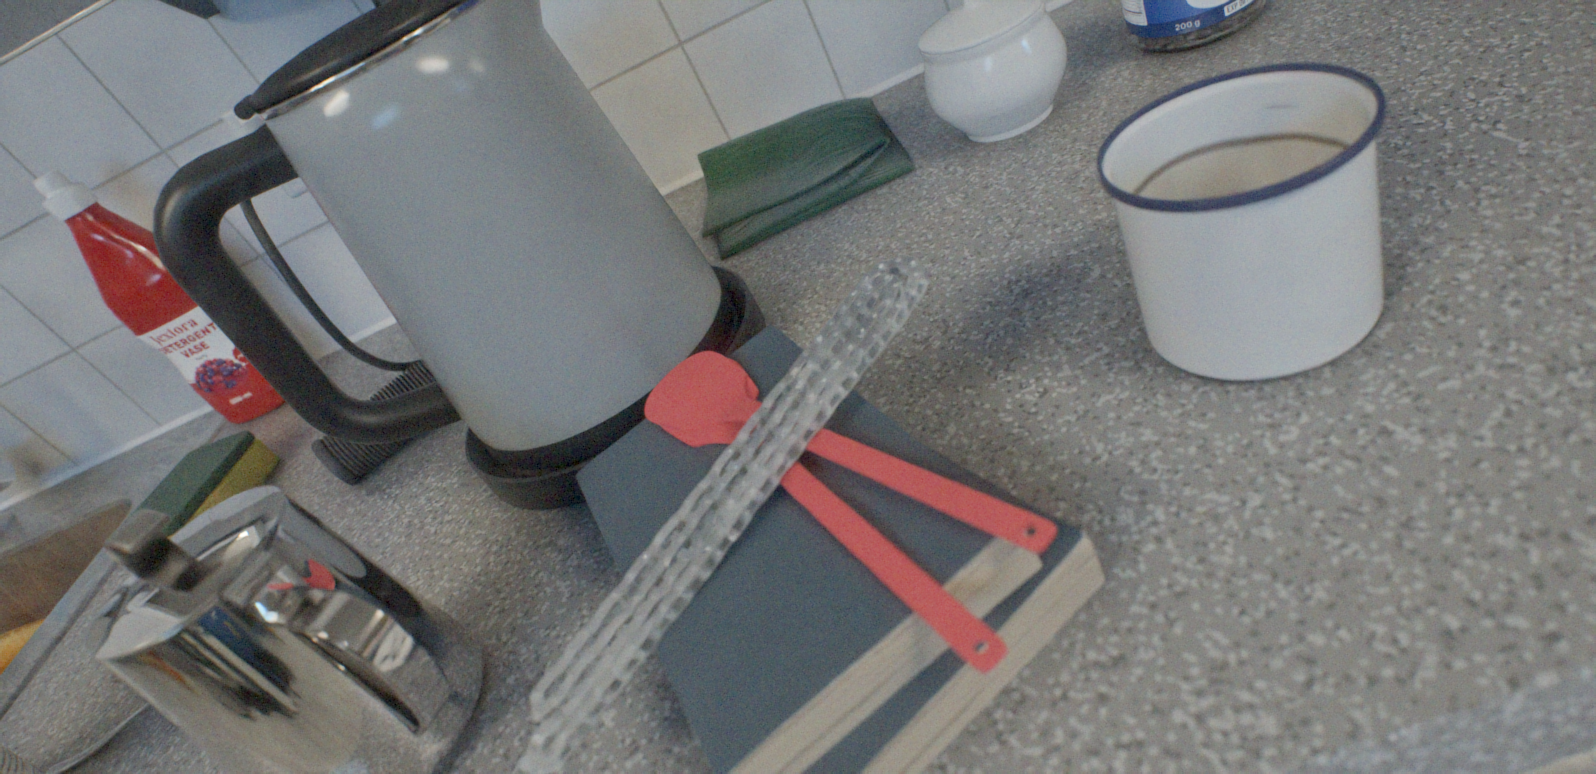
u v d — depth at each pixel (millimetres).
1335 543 251
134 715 433
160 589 286
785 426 309
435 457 535
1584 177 318
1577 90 356
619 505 344
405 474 534
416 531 476
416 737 318
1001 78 503
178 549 303
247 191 377
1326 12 493
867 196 561
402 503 507
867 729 245
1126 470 304
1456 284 305
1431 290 308
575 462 431
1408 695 214
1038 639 263
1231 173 341
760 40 673
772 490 298
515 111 366
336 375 728
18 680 532
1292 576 249
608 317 400
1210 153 337
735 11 659
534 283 382
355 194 360
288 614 279
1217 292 289
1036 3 499
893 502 276
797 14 665
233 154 370
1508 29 408
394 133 346
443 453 534
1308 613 239
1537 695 205
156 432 809
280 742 293
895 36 682
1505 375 270
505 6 373
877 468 281
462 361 400
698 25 662
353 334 776
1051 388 351
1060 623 267
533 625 374
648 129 702
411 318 397
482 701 351
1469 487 247
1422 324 298
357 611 272
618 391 411
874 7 668
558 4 644
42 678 529
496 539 437
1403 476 258
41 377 768
